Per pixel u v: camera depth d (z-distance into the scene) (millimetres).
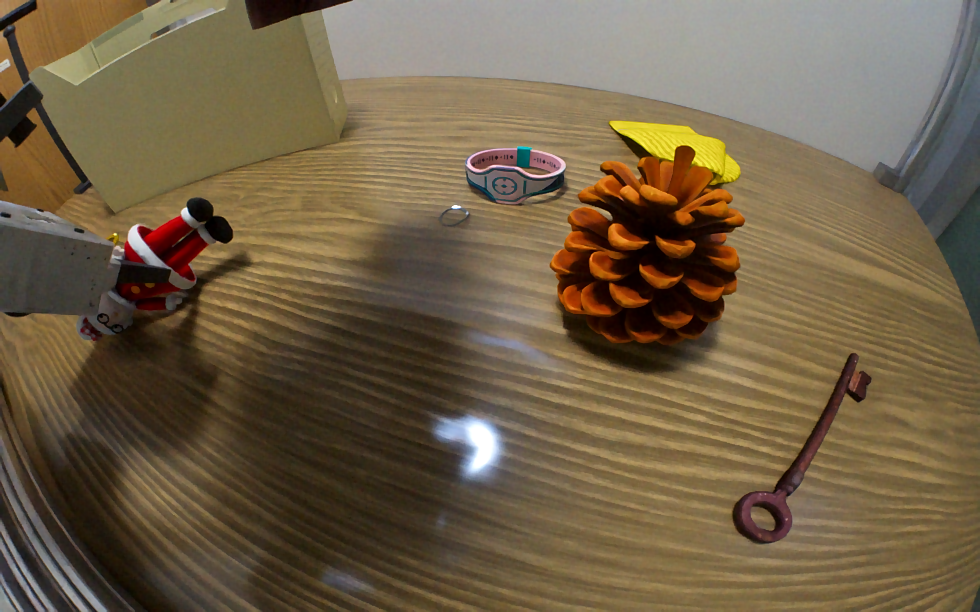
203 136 285
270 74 252
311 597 113
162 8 174
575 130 338
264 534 131
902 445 135
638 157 305
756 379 174
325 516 139
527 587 120
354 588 118
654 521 135
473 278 220
